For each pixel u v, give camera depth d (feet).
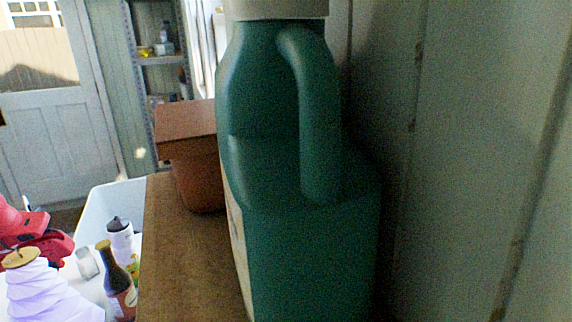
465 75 0.540
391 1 0.681
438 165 0.634
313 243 0.635
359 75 0.848
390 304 0.901
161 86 10.187
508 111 0.479
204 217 1.312
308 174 0.599
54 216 9.516
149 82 10.015
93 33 9.025
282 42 0.625
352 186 0.657
